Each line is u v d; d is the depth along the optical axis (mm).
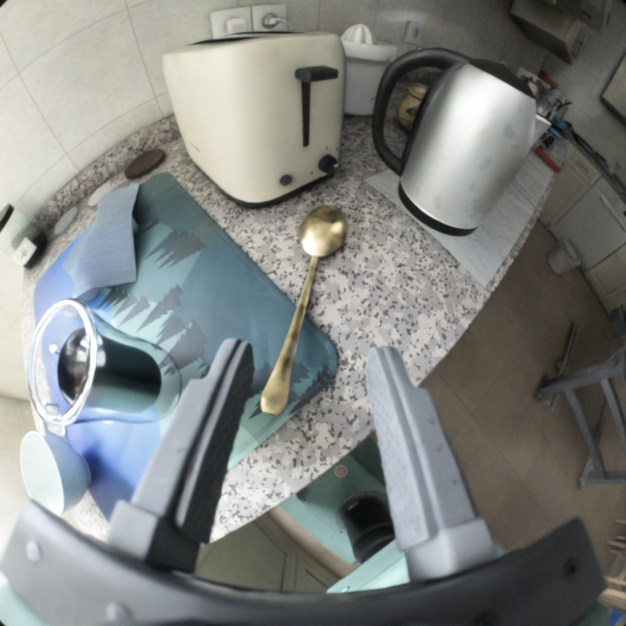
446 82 142
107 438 168
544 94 448
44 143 167
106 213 250
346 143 340
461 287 245
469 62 112
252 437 183
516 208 313
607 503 593
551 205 1397
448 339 222
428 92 166
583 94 604
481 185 189
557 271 1374
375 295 236
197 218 266
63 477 101
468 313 233
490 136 142
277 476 173
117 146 285
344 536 626
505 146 142
